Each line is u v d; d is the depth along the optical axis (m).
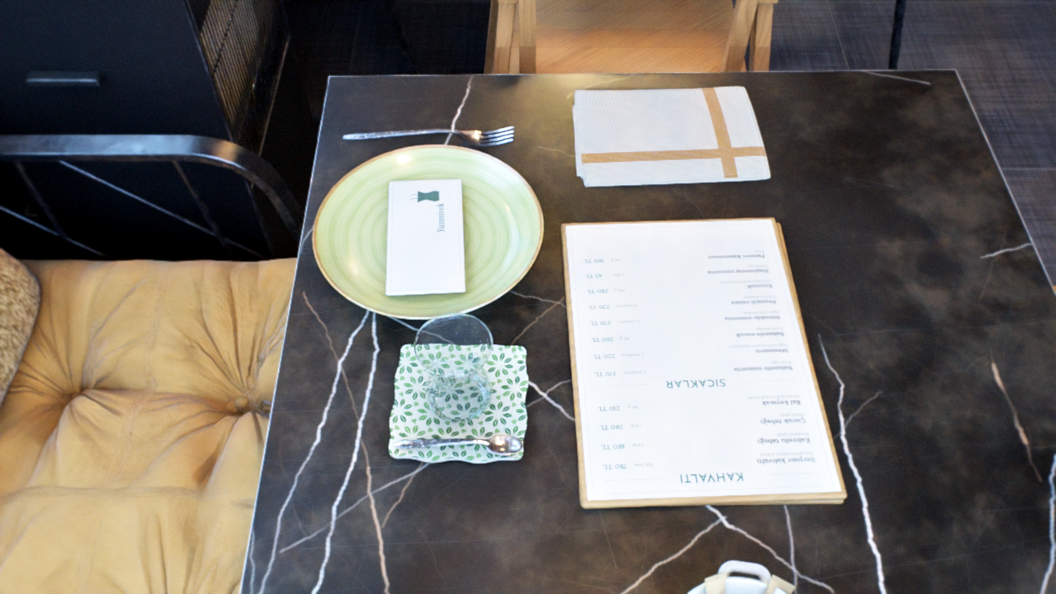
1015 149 2.084
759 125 1.055
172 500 1.054
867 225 0.965
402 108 1.072
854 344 0.875
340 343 0.876
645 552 0.753
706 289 0.896
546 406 0.835
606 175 1.001
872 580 0.740
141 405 1.151
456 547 0.756
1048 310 0.899
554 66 1.425
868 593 0.733
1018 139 2.104
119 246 1.617
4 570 1.006
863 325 0.889
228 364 1.212
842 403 0.837
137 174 1.476
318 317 0.894
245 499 1.047
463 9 2.391
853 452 0.808
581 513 0.774
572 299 0.889
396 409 0.821
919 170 1.013
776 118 1.062
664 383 0.833
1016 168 2.049
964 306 0.902
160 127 1.396
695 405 0.819
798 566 0.746
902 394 0.843
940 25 2.352
